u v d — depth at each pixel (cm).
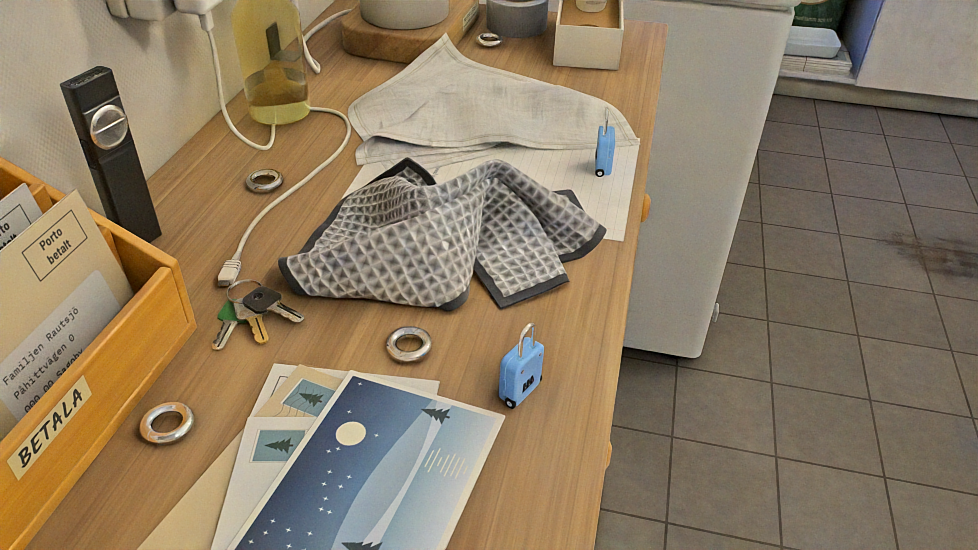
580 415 48.9
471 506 43.8
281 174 68.1
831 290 192.2
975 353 176.3
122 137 55.7
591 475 45.5
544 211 60.6
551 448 46.9
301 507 42.5
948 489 148.2
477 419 47.4
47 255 44.2
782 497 146.2
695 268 153.0
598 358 52.8
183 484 44.5
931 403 164.7
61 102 57.2
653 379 168.4
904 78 252.6
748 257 201.6
